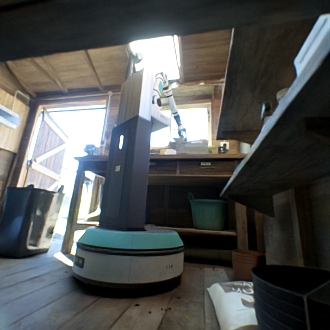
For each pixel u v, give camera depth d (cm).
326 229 60.9
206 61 223.1
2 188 253.8
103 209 111.5
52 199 154.5
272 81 69.7
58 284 87.9
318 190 65.1
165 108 242.1
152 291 86.0
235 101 82.6
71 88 276.6
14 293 76.0
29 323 56.5
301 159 40.9
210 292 77.9
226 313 52.9
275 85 71.6
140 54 158.3
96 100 265.5
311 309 23.2
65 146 380.6
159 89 144.3
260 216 126.9
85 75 257.5
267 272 39.8
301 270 40.6
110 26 14.6
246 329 46.6
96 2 13.0
